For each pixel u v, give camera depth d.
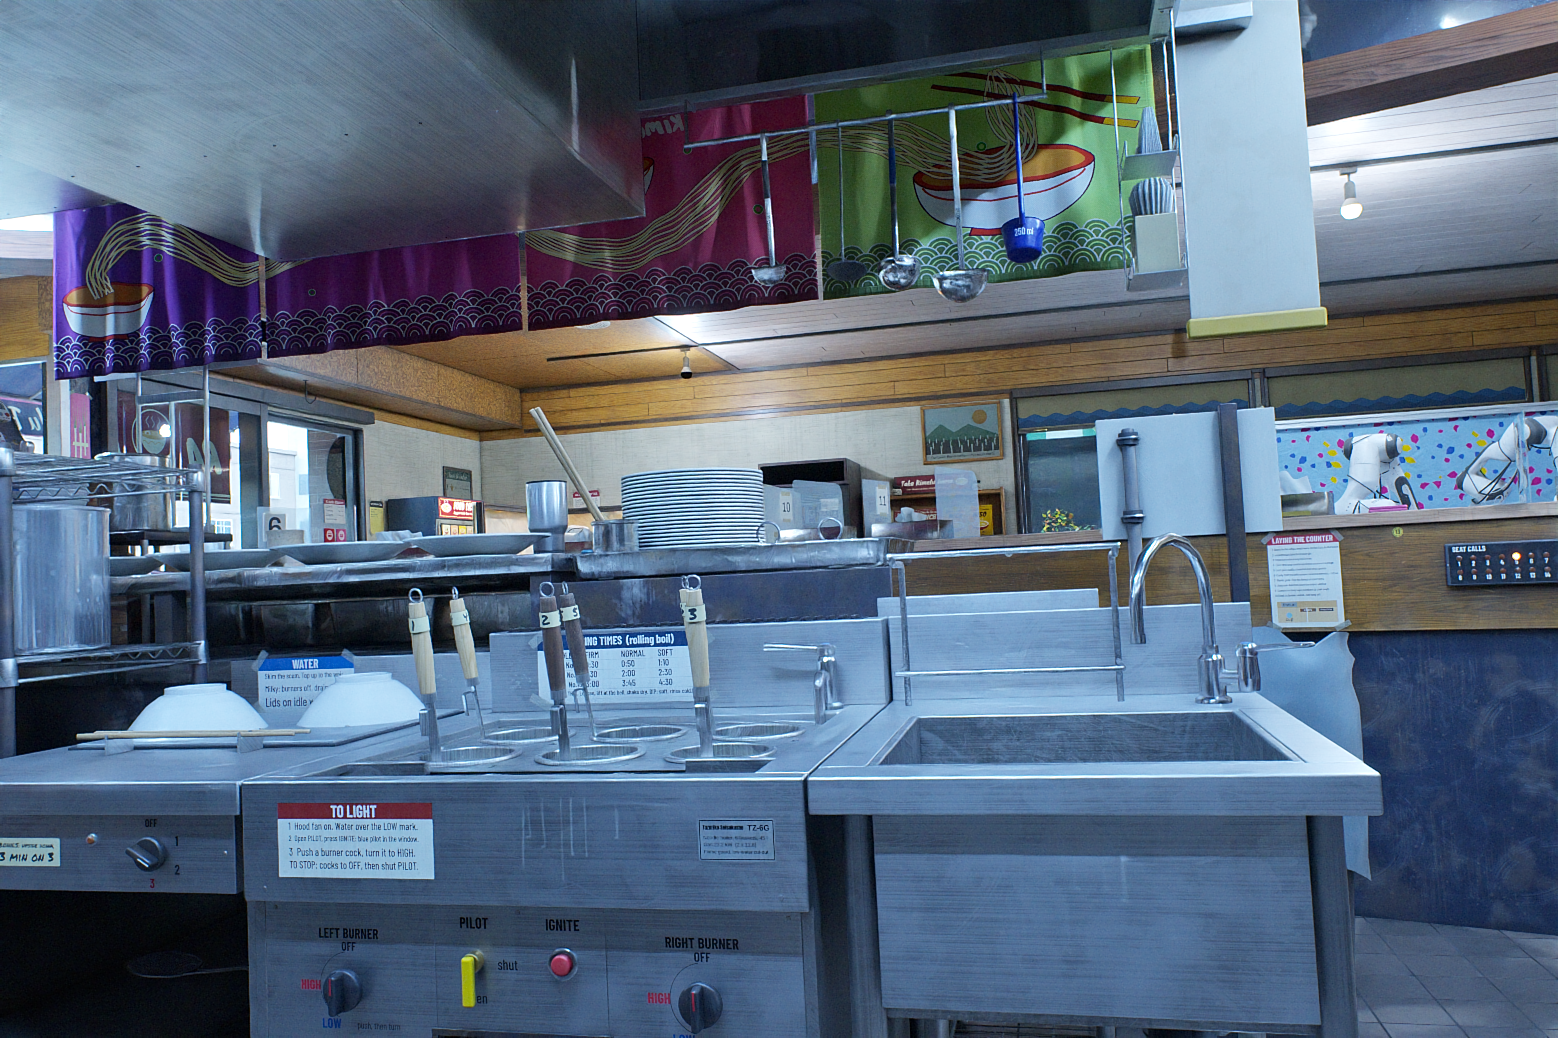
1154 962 1.128
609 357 7.622
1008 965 1.160
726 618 1.965
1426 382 7.224
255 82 1.865
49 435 5.038
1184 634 1.753
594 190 2.457
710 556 1.999
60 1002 1.677
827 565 1.957
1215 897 1.117
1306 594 3.200
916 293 6.259
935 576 3.771
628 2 2.622
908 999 1.182
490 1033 1.286
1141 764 1.176
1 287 5.132
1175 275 2.267
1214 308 2.410
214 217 2.510
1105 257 2.504
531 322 2.827
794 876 1.197
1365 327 7.341
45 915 1.709
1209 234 2.418
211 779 1.379
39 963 1.694
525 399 8.687
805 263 2.659
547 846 1.262
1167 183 2.264
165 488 2.946
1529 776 2.952
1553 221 5.447
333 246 2.761
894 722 1.589
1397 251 5.864
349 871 1.317
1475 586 2.996
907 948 1.184
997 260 2.572
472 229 2.682
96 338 3.119
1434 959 2.792
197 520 2.140
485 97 1.964
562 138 2.201
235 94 1.905
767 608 1.949
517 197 2.477
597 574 2.048
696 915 1.240
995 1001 1.162
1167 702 1.660
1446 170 4.621
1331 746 1.227
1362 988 2.632
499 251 2.855
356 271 2.955
